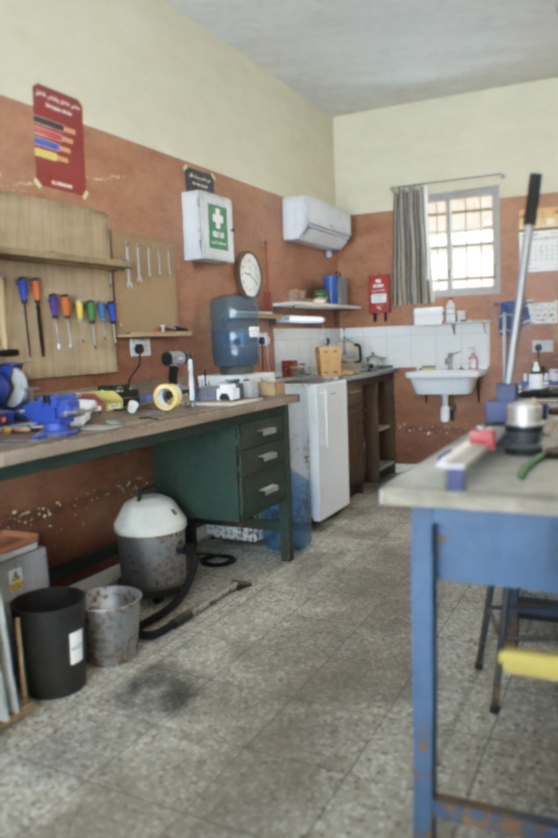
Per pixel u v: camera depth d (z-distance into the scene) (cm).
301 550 367.5
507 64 453.8
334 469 425.8
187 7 361.3
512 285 510.3
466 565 131.5
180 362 328.2
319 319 520.2
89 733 197.2
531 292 504.8
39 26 278.4
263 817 158.8
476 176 503.4
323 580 319.9
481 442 143.9
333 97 510.3
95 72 309.2
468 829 151.4
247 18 377.3
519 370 515.3
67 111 294.3
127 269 328.1
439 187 525.7
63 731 198.5
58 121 289.9
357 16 379.4
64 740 193.7
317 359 467.7
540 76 476.3
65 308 287.3
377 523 415.2
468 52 432.9
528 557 126.1
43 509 287.5
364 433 530.9
